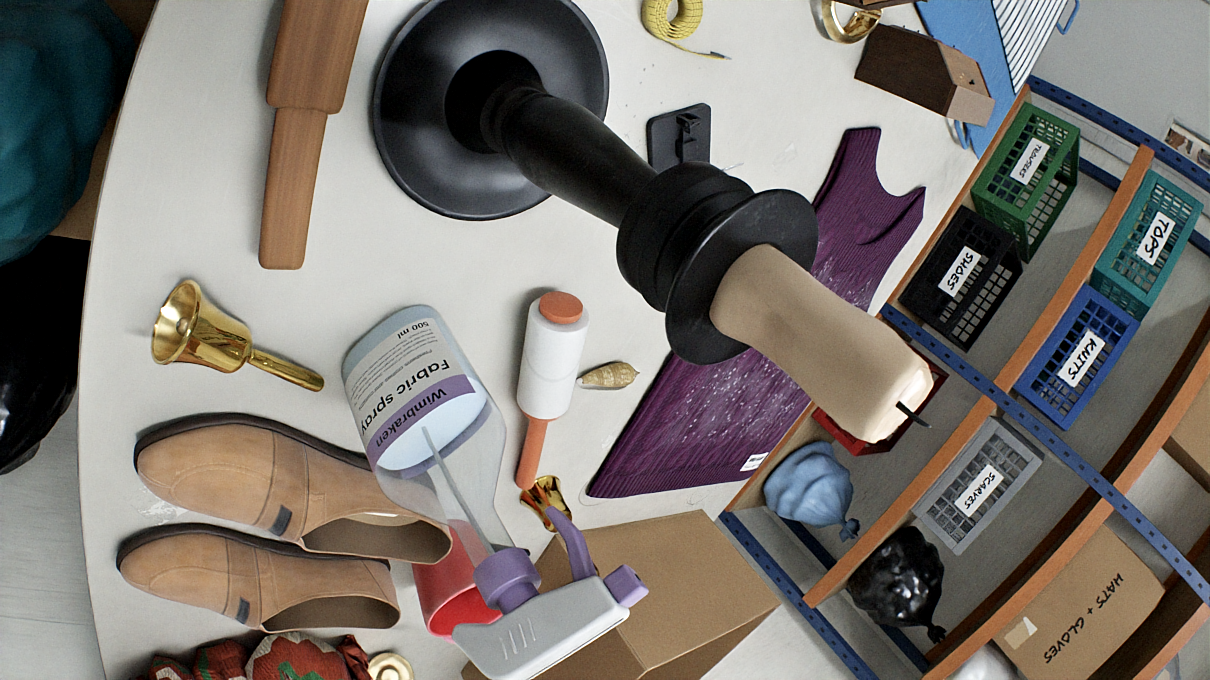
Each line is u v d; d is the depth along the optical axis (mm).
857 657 1472
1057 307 1227
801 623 1655
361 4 231
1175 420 962
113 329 273
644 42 365
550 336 427
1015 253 1457
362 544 443
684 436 721
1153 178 1058
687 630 681
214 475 335
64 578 593
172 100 228
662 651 630
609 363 566
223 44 227
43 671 458
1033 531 1519
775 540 2069
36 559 575
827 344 156
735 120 456
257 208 292
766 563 1727
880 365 144
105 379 285
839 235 635
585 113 259
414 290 391
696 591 760
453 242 386
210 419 342
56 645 505
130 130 222
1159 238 1042
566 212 424
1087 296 1185
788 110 482
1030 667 1128
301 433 400
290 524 365
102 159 600
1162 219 1037
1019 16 576
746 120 463
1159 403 1258
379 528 475
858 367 147
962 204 1475
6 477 624
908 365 141
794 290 165
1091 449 1427
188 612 442
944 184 753
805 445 1865
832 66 476
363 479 425
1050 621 1125
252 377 354
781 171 530
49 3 366
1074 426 1480
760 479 1839
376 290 373
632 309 535
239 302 318
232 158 266
